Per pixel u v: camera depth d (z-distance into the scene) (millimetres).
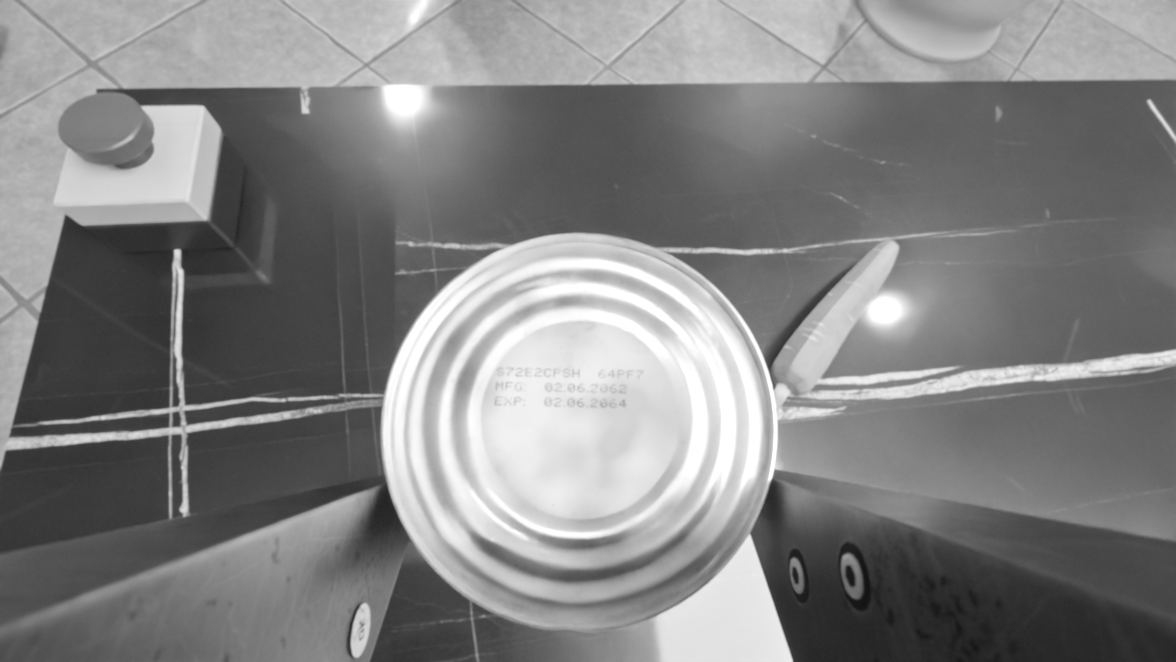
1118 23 1833
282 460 315
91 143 287
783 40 1634
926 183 441
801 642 91
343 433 323
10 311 1114
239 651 59
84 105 294
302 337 341
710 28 1618
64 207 301
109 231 326
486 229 383
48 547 56
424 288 362
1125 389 391
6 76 1307
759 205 415
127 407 316
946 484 352
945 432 365
